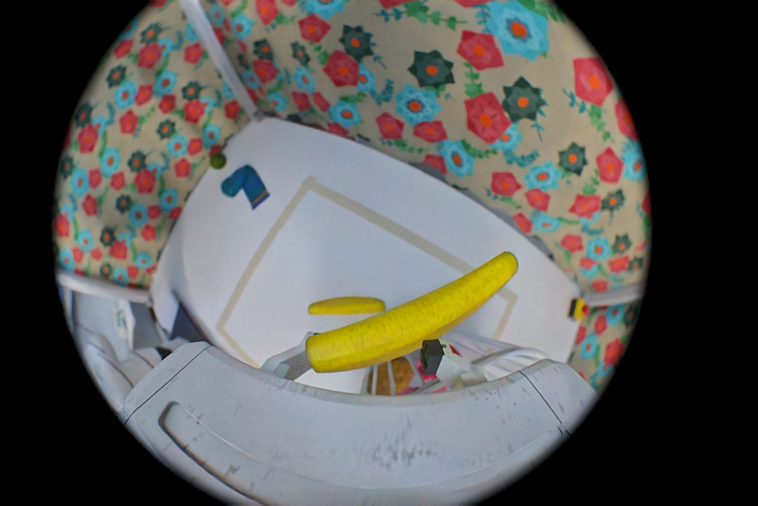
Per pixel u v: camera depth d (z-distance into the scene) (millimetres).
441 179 527
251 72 426
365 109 389
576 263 226
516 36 63
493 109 193
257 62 344
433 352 76
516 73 111
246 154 561
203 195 534
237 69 413
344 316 364
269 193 487
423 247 392
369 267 392
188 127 405
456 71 191
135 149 243
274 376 52
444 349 76
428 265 378
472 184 390
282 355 73
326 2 144
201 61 284
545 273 311
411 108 303
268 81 422
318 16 176
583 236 184
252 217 469
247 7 154
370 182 459
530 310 292
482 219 393
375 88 310
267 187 495
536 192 261
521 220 352
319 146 520
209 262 442
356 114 427
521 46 70
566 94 67
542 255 330
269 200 479
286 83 416
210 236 470
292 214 455
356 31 196
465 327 319
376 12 143
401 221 417
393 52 205
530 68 86
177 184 479
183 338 341
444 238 392
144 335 428
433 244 391
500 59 117
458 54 160
